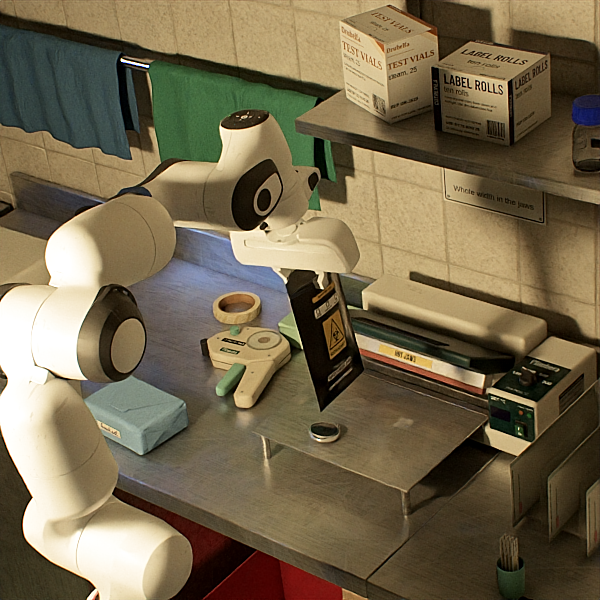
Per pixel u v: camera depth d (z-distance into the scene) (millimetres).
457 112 2491
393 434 2700
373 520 2607
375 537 2570
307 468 2745
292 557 2580
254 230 2378
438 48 2724
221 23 3026
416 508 2622
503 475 2673
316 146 2937
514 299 2894
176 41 3131
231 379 2957
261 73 3022
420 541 2551
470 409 2738
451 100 2487
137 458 2821
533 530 2546
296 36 2921
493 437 2704
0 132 3648
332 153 3006
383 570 2501
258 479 2732
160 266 2030
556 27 2553
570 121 2511
